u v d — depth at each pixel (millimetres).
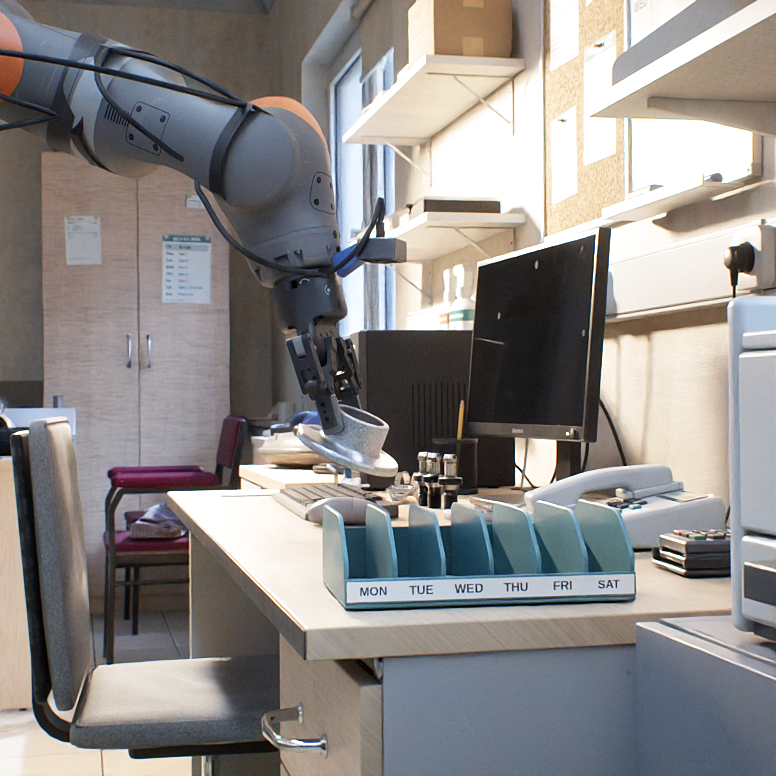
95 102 1457
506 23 2833
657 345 2196
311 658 1023
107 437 5937
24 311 6271
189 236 6025
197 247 6032
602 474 1632
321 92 5615
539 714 1067
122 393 5953
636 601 1142
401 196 3907
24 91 1469
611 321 2339
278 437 3423
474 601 1114
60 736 2167
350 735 1074
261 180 1385
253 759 2574
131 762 3494
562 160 2583
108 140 1463
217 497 2408
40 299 6288
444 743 1050
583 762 1075
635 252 2279
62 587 2002
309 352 1390
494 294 2258
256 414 6505
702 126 2010
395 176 3978
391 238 1412
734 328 957
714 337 2000
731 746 896
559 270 1999
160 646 5133
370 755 1039
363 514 1835
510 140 2928
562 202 2586
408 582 1104
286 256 1424
